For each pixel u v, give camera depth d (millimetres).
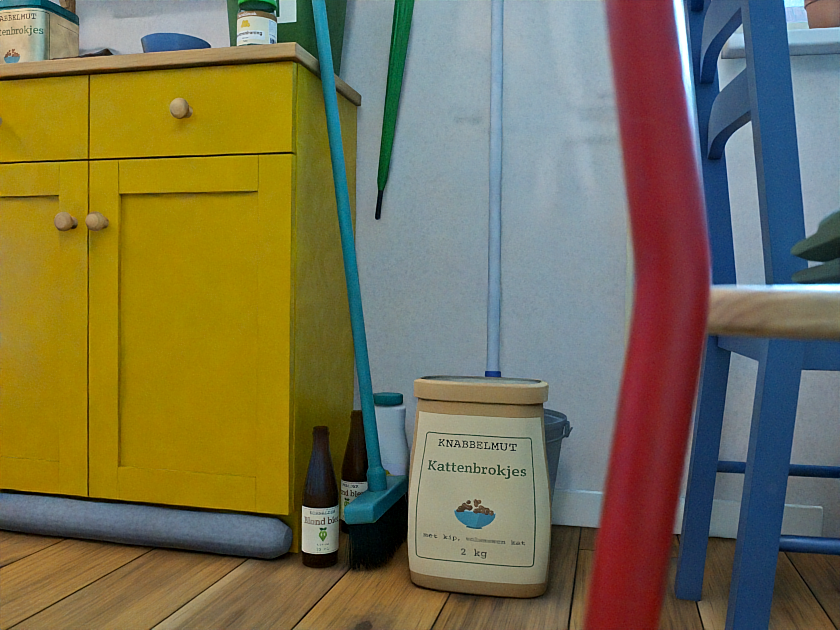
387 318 1622
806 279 435
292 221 1298
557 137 1530
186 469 1359
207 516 1334
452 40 1575
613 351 1516
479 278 1574
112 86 1365
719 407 1143
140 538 1345
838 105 1409
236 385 1332
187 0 1712
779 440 781
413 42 1594
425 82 1590
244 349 1327
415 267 1605
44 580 1198
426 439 1189
